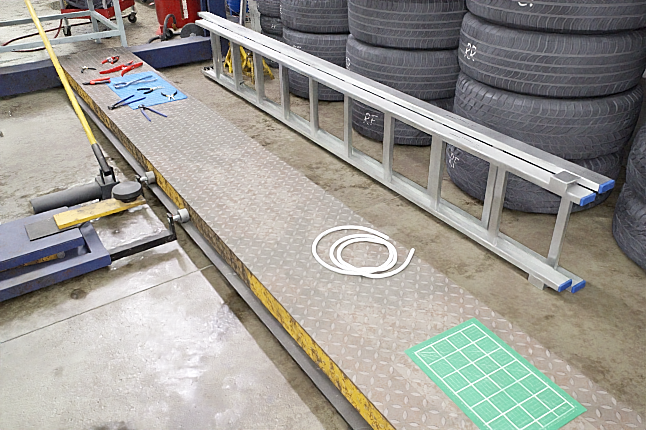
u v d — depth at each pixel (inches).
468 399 50.70
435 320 59.82
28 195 98.97
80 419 57.89
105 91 125.33
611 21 74.10
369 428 52.08
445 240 84.97
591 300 72.66
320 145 115.32
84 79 133.01
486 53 83.37
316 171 105.28
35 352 66.17
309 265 68.55
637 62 79.75
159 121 109.52
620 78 79.51
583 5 73.25
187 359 64.85
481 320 59.71
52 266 75.79
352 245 72.09
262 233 74.81
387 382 52.65
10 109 136.00
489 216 83.81
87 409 58.97
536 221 89.18
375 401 50.78
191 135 103.39
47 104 138.62
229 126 106.82
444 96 107.96
